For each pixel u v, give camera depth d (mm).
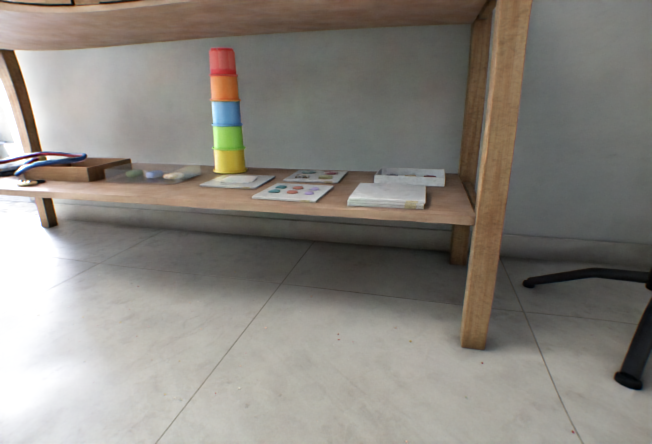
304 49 1182
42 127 1540
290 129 1271
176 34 1063
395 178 966
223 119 1098
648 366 711
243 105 1288
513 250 1195
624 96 1004
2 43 1227
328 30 1147
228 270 1134
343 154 1249
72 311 922
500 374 691
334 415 610
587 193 1095
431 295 975
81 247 1333
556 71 1024
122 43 1183
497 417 596
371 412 615
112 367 725
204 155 1384
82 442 562
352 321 864
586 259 1144
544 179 1116
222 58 1051
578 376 679
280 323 861
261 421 601
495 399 633
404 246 1284
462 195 850
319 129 1245
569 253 1152
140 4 733
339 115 1215
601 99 1017
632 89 996
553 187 1116
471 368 710
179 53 1291
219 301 961
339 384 676
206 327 852
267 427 589
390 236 1286
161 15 815
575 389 649
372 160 1231
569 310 892
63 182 1059
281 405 632
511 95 611
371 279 1063
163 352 770
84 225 1572
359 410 619
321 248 1290
